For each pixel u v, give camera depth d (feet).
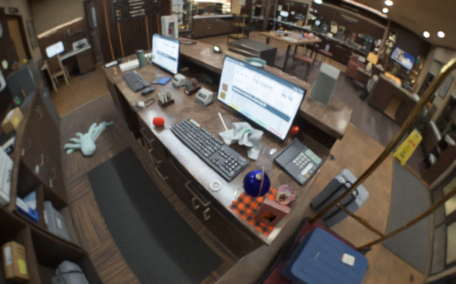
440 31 4.043
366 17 14.184
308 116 2.510
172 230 4.152
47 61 7.435
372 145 7.431
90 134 5.875
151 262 3.365
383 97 9.632
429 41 8.146
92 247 3.195
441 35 4.397
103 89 9.426
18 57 4.858
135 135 6.358
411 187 5.248
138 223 4.117
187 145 2.648
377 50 15.386
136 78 4.223
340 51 18.098
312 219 3.647
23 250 0.905
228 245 3.358
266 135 3.008
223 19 20.300
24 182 2.113
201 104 3.515
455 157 3.405
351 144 7.349
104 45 7.769
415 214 4.115
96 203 4.258
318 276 2.193
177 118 3.158
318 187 5.525
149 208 4.530
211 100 3.585
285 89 2.393
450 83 4.868
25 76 3.407
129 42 8.905
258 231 1.790
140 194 4.817
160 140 2.723
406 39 11.011
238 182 2.282
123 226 3.942
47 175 3.087
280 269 2.828
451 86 4.778
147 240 3.803
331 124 2.345
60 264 1.982
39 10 5.436
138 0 7.514
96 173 5.052
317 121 2.427
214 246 3.970
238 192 2.169
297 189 2.239
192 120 3.030
